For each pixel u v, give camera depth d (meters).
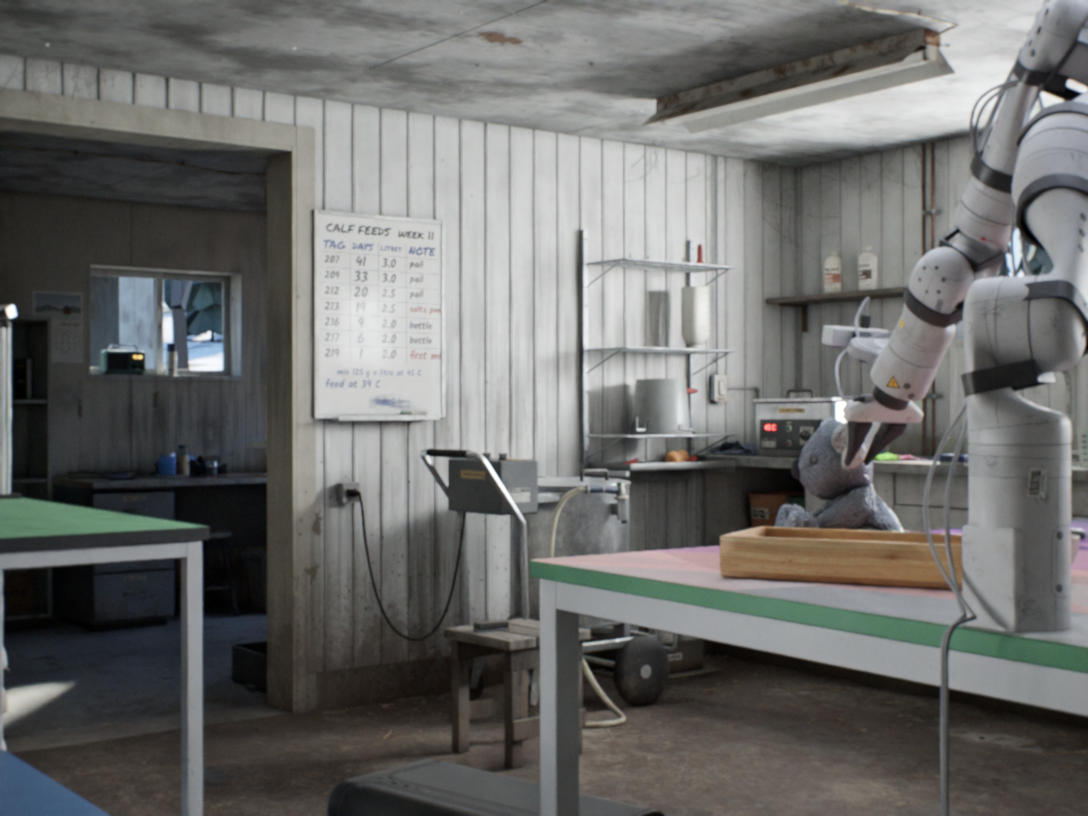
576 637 1.930
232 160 6.547
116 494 7.116
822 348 6.648
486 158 5.706
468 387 5.656
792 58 4.658
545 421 5.883
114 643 6.759
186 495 7.945
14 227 7.440
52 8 4.063
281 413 5.256
